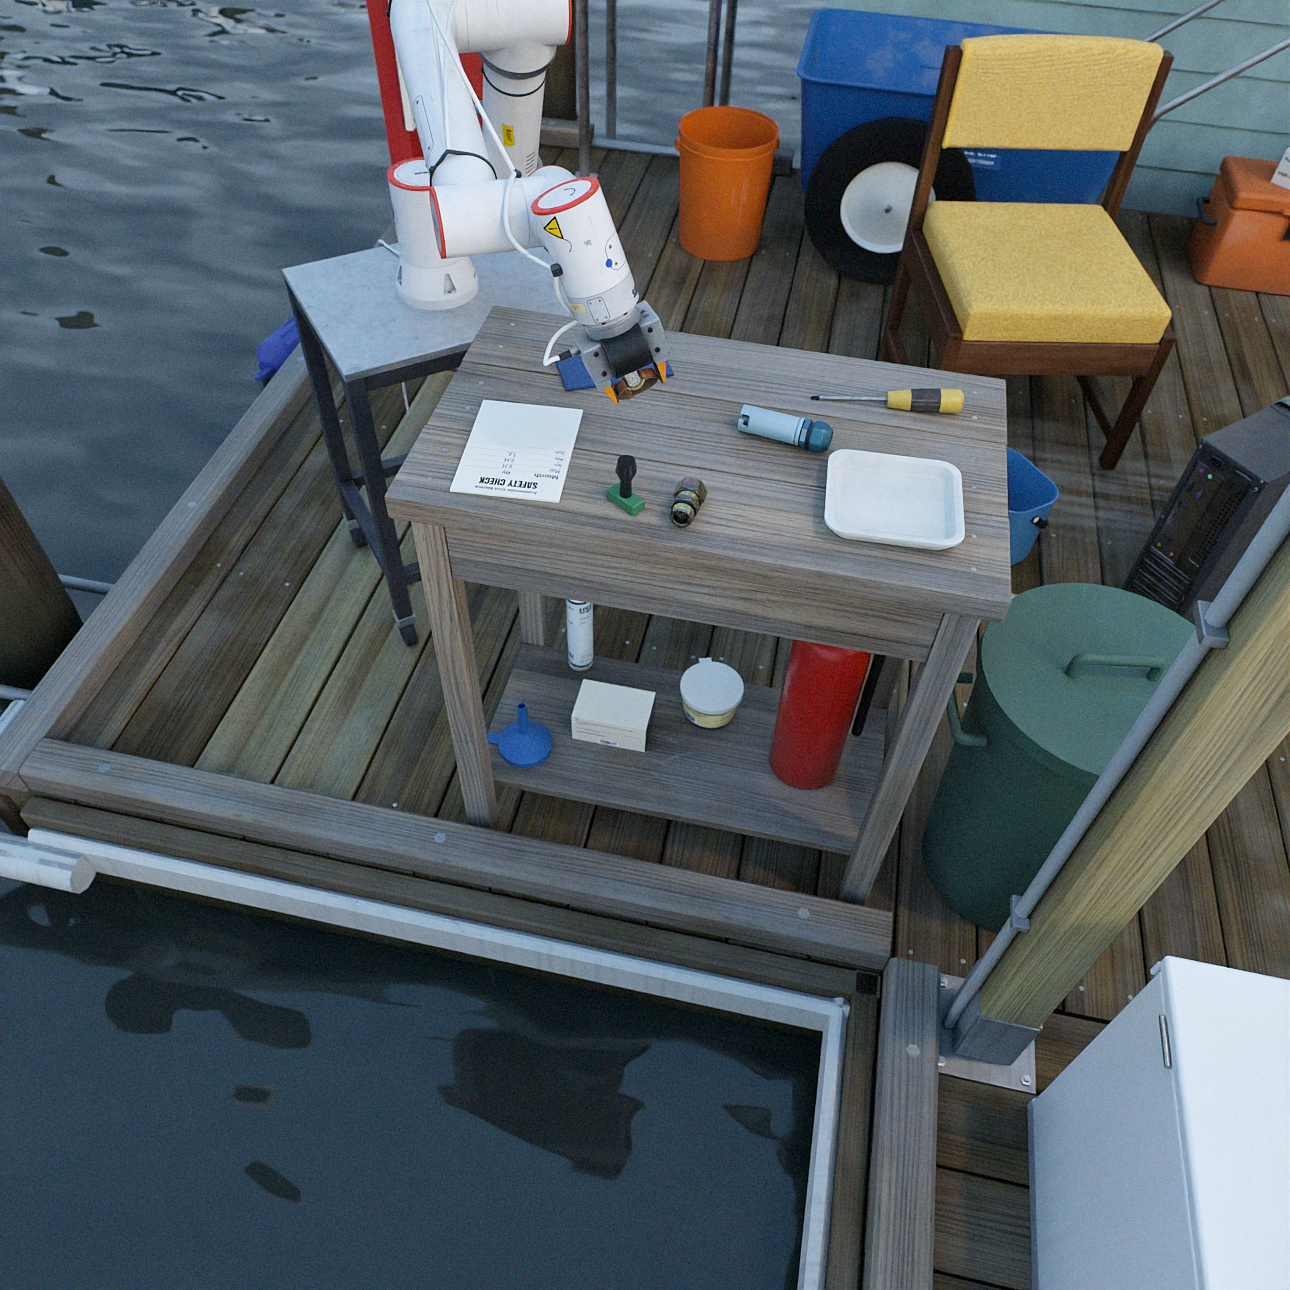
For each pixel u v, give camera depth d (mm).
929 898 1896
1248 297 3296
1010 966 1479
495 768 1908
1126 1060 1311
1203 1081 1155
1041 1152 1556
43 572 2198
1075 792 1478
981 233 2569
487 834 1874
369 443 1838
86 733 2076
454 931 1868
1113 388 2953
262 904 1956
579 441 1399
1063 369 2472
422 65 1279
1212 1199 1077
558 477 1343
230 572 2380
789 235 3467
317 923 2048
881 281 3264
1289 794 2067
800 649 1662
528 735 1903
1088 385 2790
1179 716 1049
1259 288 3299
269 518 2499
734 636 2296
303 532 2471
